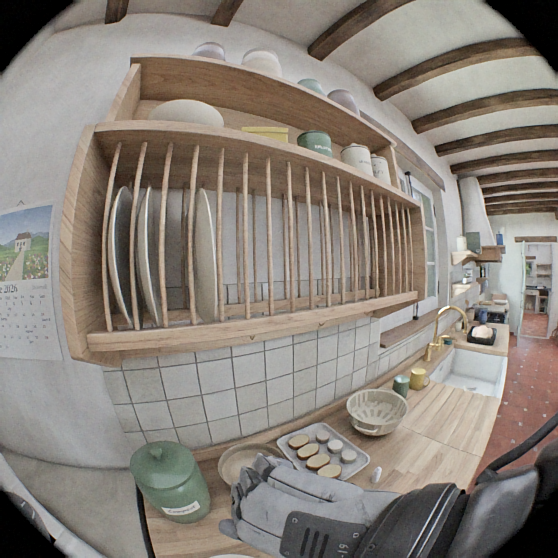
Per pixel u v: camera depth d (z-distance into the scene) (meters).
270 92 0.455
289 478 0.080
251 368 0.602
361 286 0.832
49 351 0.309
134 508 0.237
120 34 0.241
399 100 1.043
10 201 0.211
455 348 1.270
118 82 0.332
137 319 0.269
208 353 0.537
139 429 0.425
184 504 0.245
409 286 0.698
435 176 1.399
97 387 0.383
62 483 0.166
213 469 0.467
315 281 0.709
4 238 0.212
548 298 2.853
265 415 0.629
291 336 0.669
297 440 0.597
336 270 0.771
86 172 0.199
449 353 1.214
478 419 0.465
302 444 0.576
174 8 0.285
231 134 0.292
